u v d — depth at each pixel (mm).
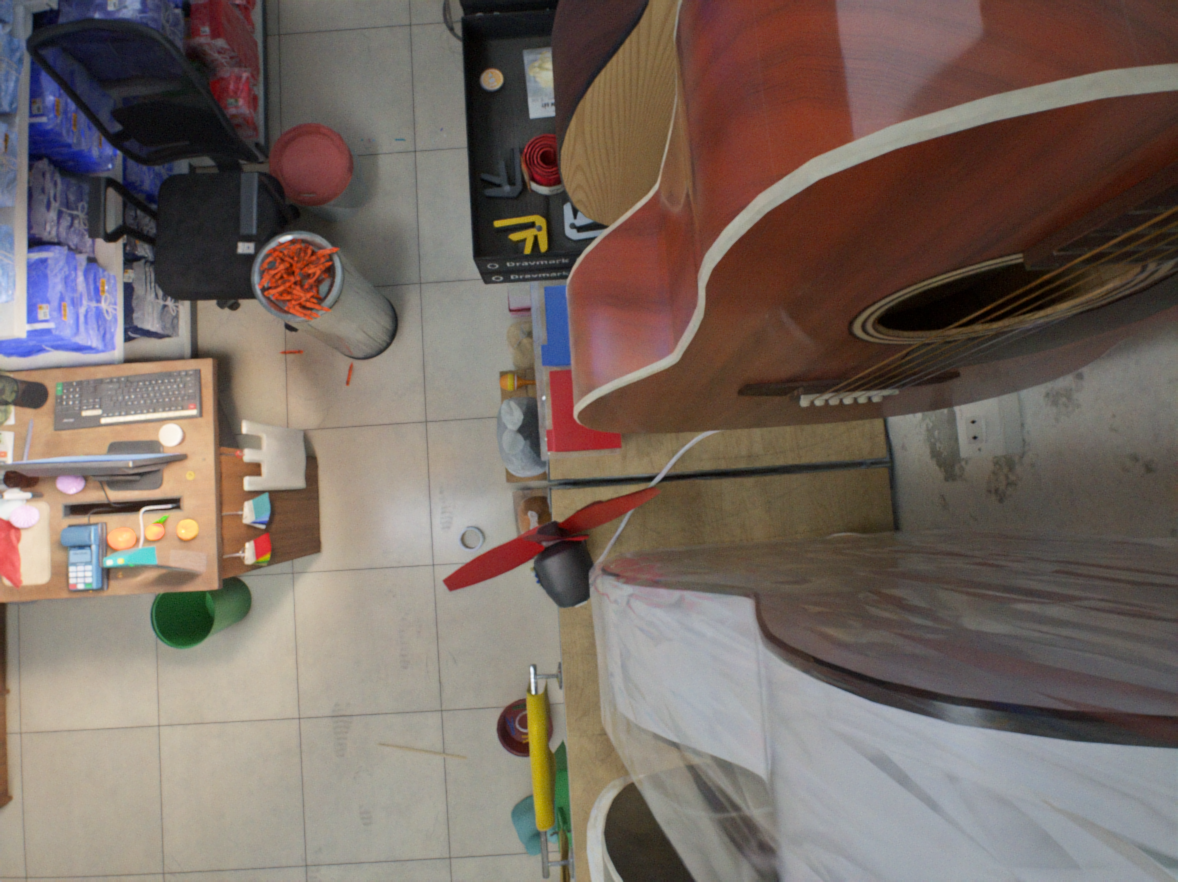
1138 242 178
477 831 2340
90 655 2384
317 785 2351
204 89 1667
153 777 2353
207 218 2055
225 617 2193
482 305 2475
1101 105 130
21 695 2373
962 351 342
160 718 2368
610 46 382
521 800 2348
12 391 1686
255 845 2336
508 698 2374
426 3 2562
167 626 2164
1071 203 174
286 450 2087
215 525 1672
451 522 2418
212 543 1669
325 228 2497
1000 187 162
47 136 1774
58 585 1661
